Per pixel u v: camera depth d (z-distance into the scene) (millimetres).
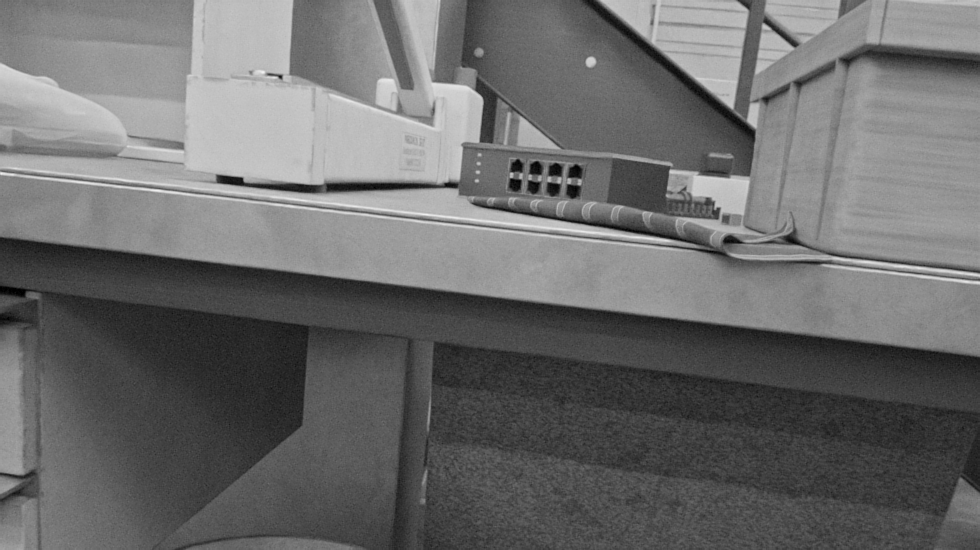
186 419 767
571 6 1451
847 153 406
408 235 434
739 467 1277
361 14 1176
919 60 390
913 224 403
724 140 1453
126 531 685
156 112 1010
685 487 1306
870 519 1275
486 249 429
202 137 498
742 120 1397
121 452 662
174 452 752
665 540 1351
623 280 422
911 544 1280
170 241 454
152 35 993
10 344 528
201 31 774
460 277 434
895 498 1254
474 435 1333
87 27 1003
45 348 550
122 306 636
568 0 1450
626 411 1271
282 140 491
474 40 1484
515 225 425
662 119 1462
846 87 420
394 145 681
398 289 496
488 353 1270
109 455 645
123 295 523
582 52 1462
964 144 393
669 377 1237
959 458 1212
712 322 420
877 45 378
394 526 1315
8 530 553
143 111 1012
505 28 1473
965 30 370
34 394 546
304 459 1310
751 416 1240
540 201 509
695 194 968
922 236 403
